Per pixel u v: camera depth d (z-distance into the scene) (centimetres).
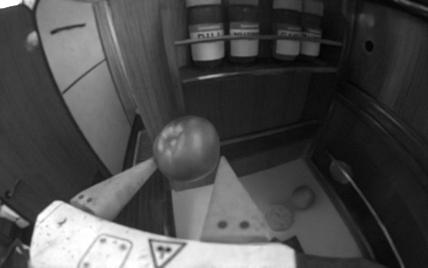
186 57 21.7
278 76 27.1
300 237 29.0
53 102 65.1
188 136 12.3
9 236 49.8
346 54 22.6
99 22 121.3
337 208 31.6
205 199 40.2
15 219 58.1
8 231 52.0
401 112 14.9
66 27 67.8
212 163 13.0
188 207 38.5
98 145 116.5
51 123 63.1
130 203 127.1
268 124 34.1
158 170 157.6
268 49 23.5
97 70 127.9
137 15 16.2
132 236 5.2
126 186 10.4
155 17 17.1
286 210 32.1
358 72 23.0
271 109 31.6
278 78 27.4
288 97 30.7
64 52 75.2
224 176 10.8
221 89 26.3
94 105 119.0
